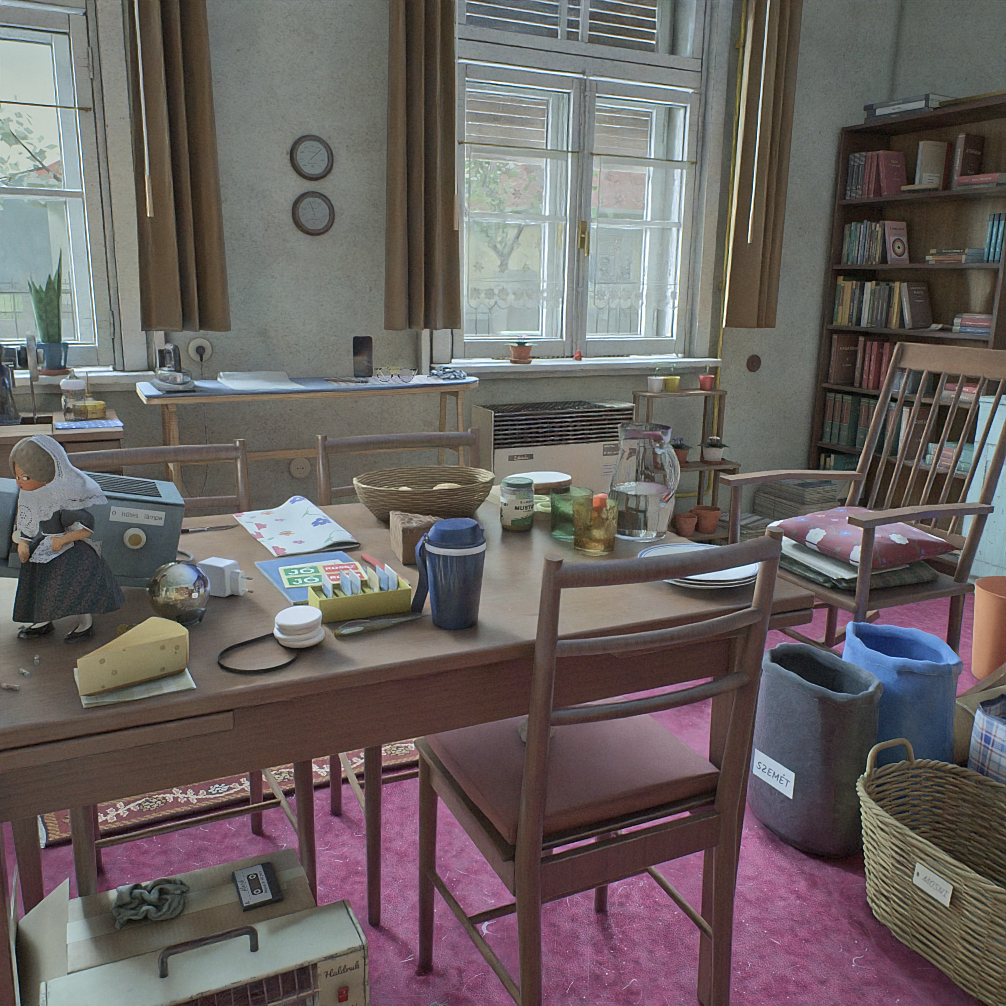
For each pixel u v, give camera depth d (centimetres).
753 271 387.9
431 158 321.8
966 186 373.4
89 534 114.1
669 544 150.9
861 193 418.8
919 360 280.9
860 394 443.7
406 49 317.2
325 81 322.4
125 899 142.5
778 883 190.1
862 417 429.5
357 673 107.5
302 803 163.5
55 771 101.3
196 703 99.9
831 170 426.8
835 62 414.4
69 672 105.2
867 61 421.9
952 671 197.9
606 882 158.0
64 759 95.2
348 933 131.6
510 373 376.5
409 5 311.6
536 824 121.5
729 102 395.1
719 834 139.1
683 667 137.7
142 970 123.9
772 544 123.3
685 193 397.3
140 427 321.2
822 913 181.3
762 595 126.8
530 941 125.5
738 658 140.0
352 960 129.2
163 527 127.8
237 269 323.5
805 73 408.7
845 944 172.8
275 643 114.6
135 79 282.0
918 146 418.5
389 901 182.4
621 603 131.2
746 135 380.4
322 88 322.5
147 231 293.5
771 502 435.4
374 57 327.7
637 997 159.1
